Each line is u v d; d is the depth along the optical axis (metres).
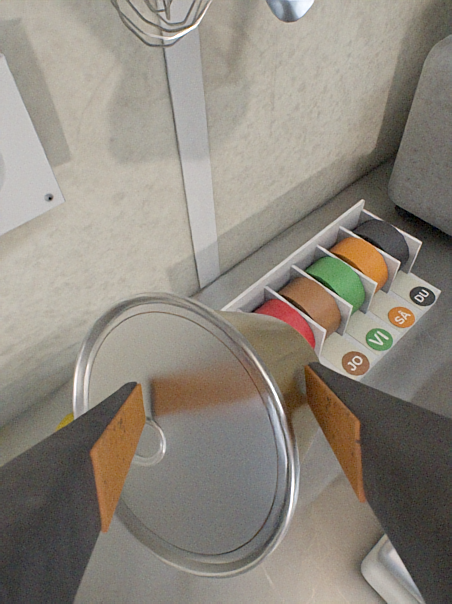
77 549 0.075
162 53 0.290
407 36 0.466
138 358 0.141
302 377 0.143
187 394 0.131
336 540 0.328
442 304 0.450
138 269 0.398
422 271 0.477
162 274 0.425
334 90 0.436
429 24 0.480
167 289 0.445
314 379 0.125
